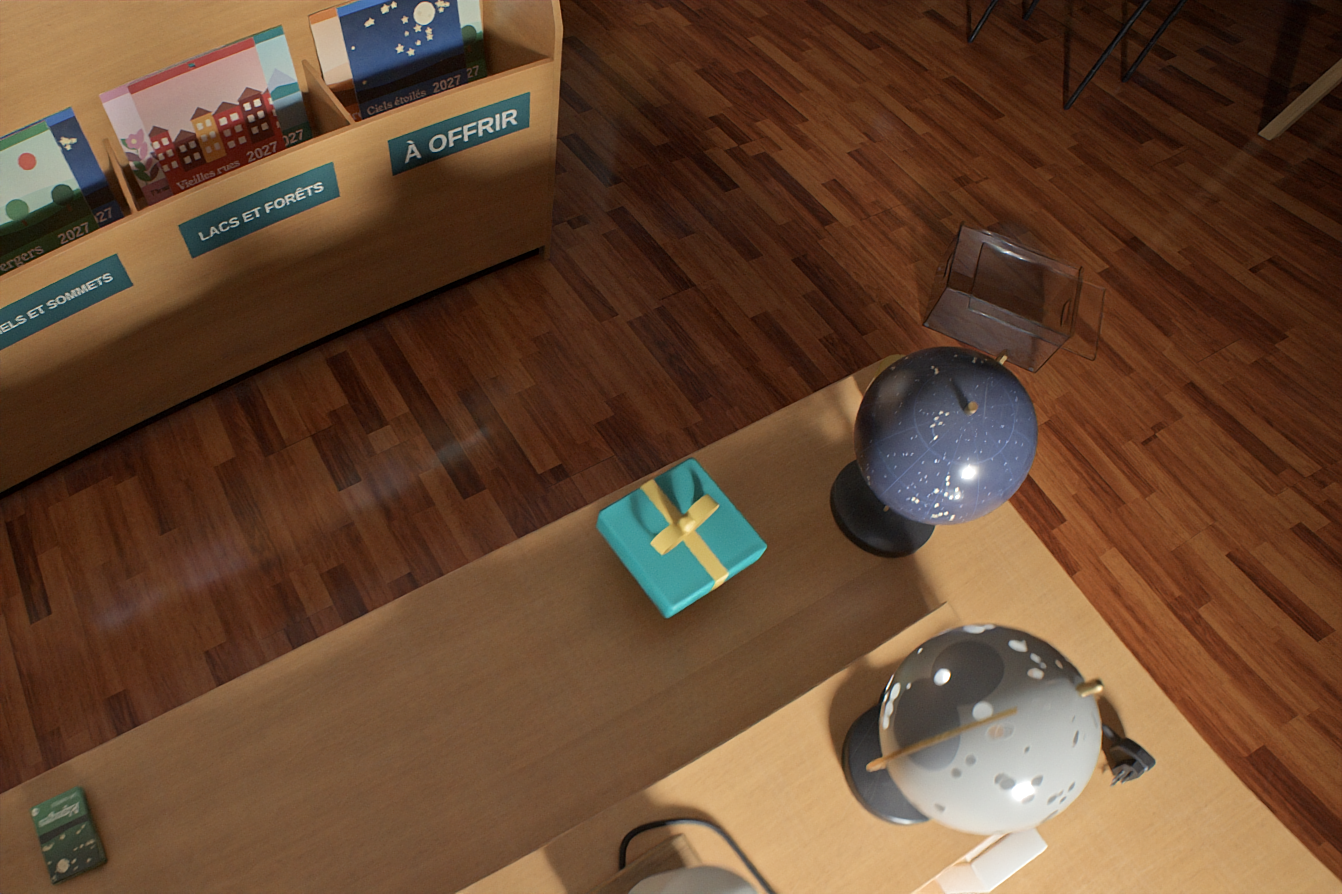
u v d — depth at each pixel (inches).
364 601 72.20
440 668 36.62
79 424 74.73
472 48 72.77
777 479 39.66
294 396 81.85
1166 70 99.48
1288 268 83.56
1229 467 73.10
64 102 60.23
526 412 79.50
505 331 83.84
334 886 32.90
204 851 33.70
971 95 98.75
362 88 70.81
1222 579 68.17
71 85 59.35
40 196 64.53
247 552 74.82
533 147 72.62
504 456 77.55
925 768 21.73
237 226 64.91
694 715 35.08
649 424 78.24
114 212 69.42
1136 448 74.58
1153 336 80.42
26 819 34.52
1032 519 71.92
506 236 81.70
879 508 37.49
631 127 97.17
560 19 61.55
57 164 63.25
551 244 88.82
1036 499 72.78
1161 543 70.07
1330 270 83.07
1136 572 69.00
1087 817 31.87
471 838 33.47
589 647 36.64
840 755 28.98
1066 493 72.87
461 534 74.40
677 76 101.65
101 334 67.19
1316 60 98.23
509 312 84.90
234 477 78.27
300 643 70.88
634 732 34.94
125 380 73.17
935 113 97.26
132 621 72.56
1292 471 72.52
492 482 76.45
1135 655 65.71
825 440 40.47
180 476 78.70
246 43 63.09
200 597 73.20
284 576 73.61
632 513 34.91
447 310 85.45
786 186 91.71
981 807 20.78
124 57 59.61
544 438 78.16
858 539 37.47
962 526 38.05
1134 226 87.48
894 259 86.25
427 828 33.73
